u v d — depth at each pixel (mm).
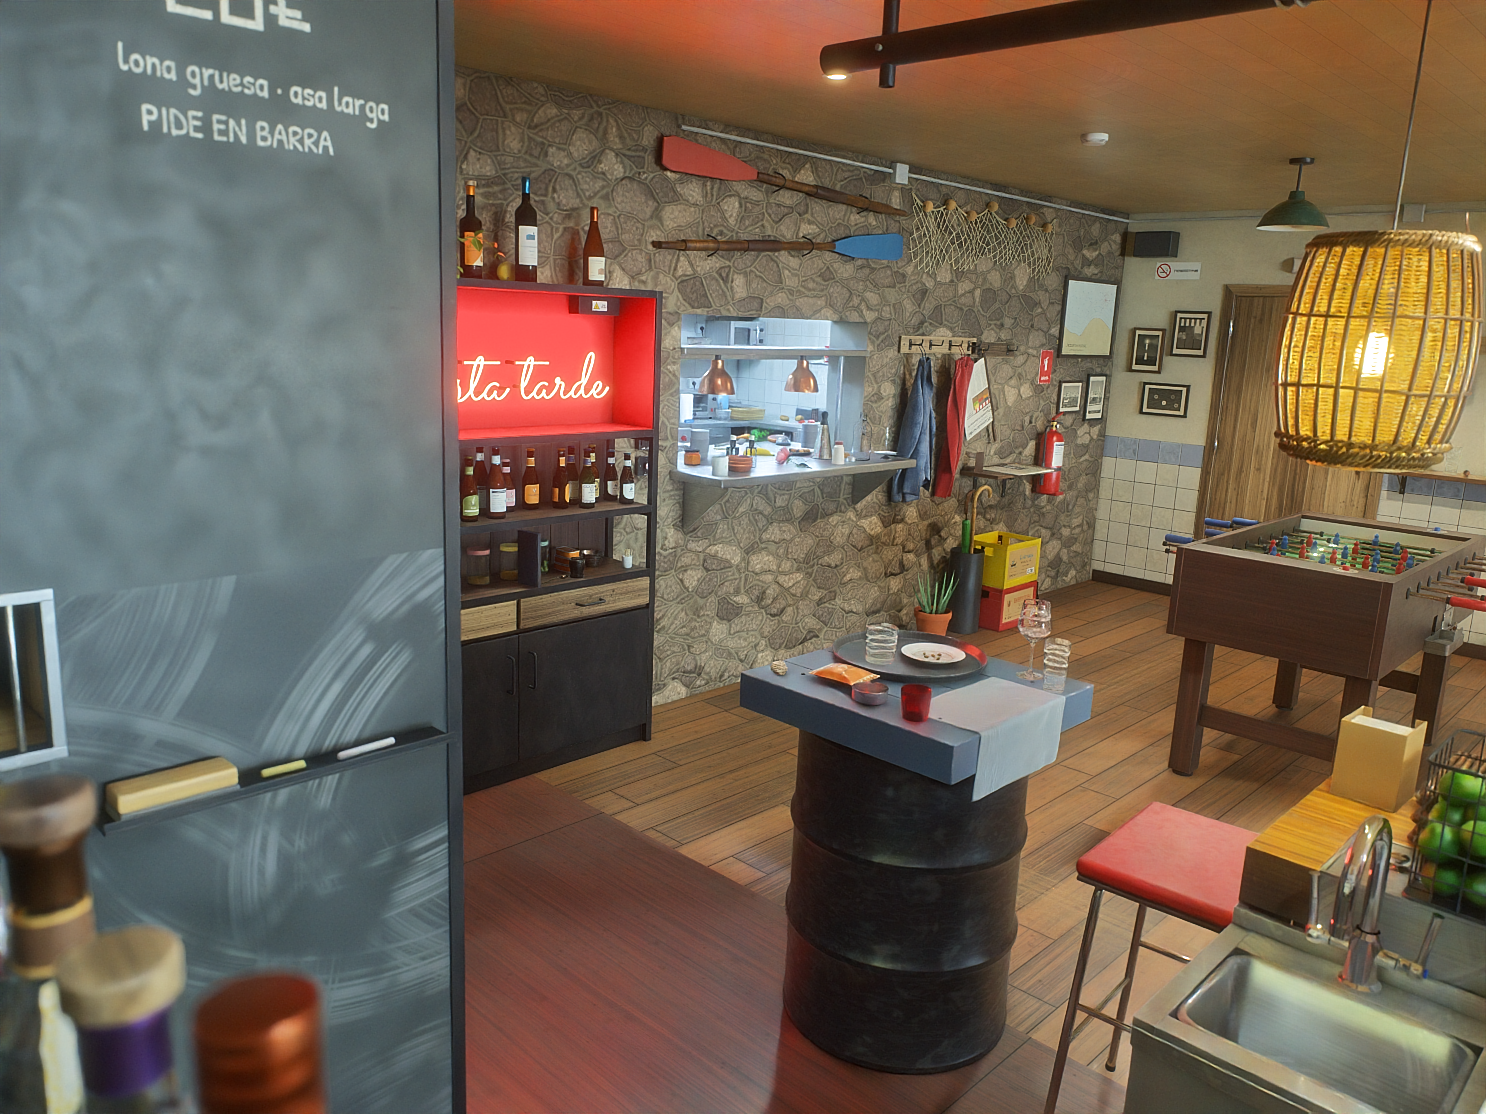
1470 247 1476
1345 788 1815
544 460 4306
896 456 5933
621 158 4336
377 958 1494
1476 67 3230
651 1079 2550
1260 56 3210
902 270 5756
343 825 1422
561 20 3145
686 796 4067
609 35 3290
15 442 1086
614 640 4348
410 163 1330
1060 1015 2855
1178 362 7338
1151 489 7571
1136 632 6597
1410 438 1669
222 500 1240
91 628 1166
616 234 4383
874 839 2508
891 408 5896
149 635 1209
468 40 3426
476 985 2876
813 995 2686
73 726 1170
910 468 5885
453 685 1500
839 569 5813
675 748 4516
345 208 1283
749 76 3761
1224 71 3407
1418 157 4782
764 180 4840
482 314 3953
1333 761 4040
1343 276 1521
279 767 1316
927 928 2527
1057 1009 2880
